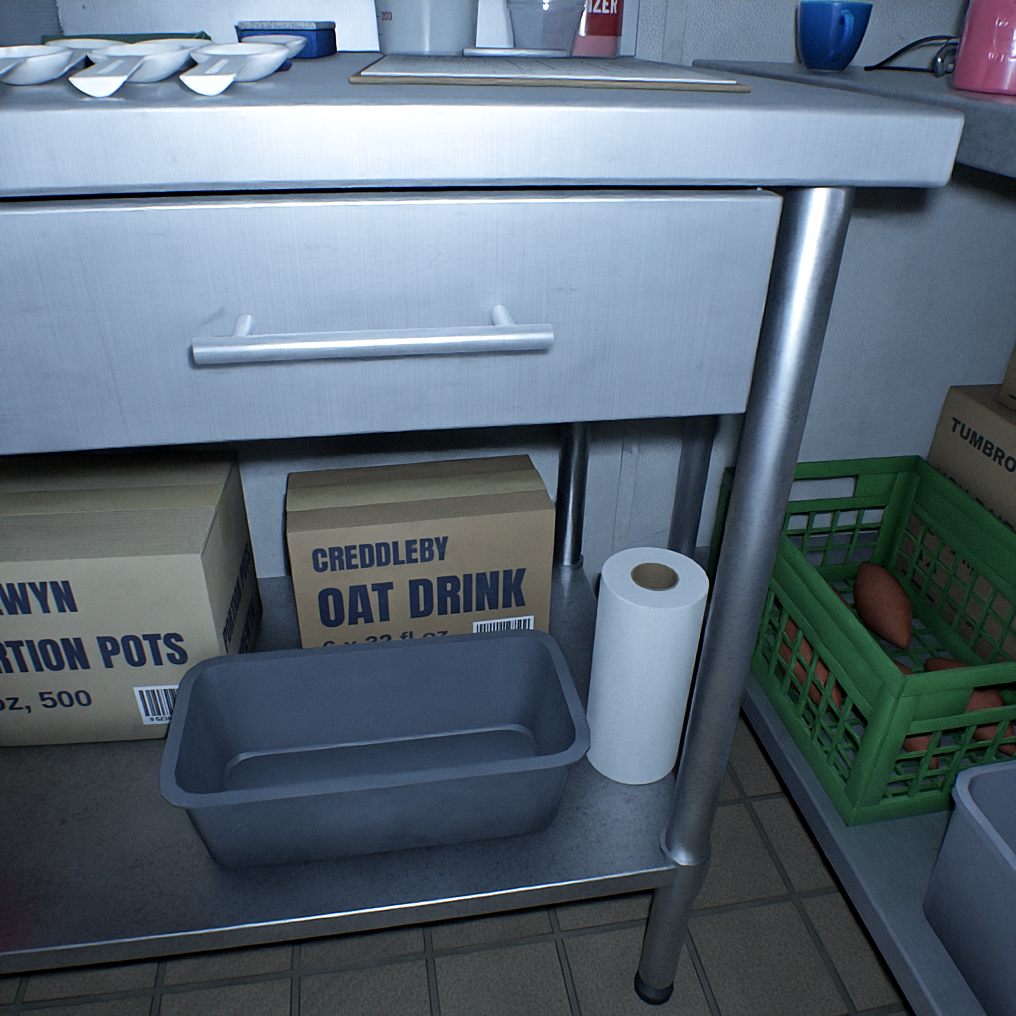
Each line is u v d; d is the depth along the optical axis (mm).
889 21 952
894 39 964
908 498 1117
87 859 757
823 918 989
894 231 1090
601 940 962
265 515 1147
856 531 1143
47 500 851
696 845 756
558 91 429
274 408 444
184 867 754
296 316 421
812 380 528
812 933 974
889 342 1177
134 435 438
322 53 742
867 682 774
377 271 416
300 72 541
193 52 437
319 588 898
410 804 733
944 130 423
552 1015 886
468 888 745
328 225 401
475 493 932
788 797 1148
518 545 923
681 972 930
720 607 625
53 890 728
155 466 920
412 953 944
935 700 744
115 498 857
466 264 422
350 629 935
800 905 1006
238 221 392
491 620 970
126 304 403
